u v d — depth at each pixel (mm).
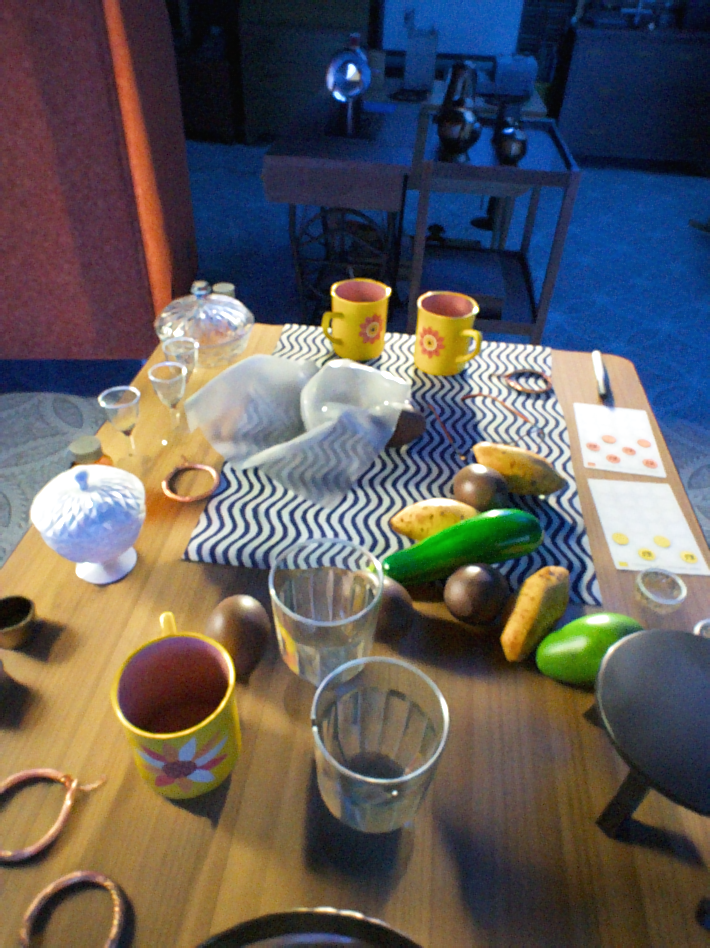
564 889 477
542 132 2334
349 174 1883
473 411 945
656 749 456
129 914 455
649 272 3271
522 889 476
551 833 506
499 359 1062
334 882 475
